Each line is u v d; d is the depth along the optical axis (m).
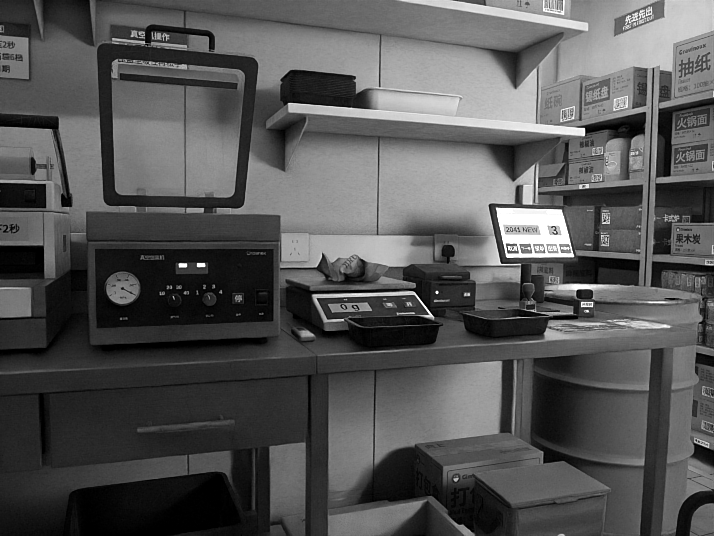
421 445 1.957
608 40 3.971
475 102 2.034
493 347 1.297
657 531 1.560
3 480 1.631
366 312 1.408
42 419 1.082
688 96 2.872
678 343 1.480
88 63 1.627
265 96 1.796
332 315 1.371
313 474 1.222
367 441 1.992
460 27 1.817
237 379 1.115
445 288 1.664
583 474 1.629
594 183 3.493
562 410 2.232
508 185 2.102
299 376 1.176
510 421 2.178
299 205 1.856
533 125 1.780
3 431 1.006
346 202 1.906
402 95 1.686
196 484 1.551
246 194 1.799
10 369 1.004
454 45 1.993
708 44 2.817
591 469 2.165
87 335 1.324
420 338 1.264
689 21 3.369
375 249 1.907
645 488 1.571
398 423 2.026
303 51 1.824
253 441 1.154
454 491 1.805
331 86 1.626
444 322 1.579
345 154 1.894
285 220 1.845
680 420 2.155
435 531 1.581
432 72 1.973
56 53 1.598
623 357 2.101
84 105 1.632
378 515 1.580
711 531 2.186
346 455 1.971
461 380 2.096
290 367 1.148
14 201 1.218
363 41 1.886
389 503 1.605
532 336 1.388
